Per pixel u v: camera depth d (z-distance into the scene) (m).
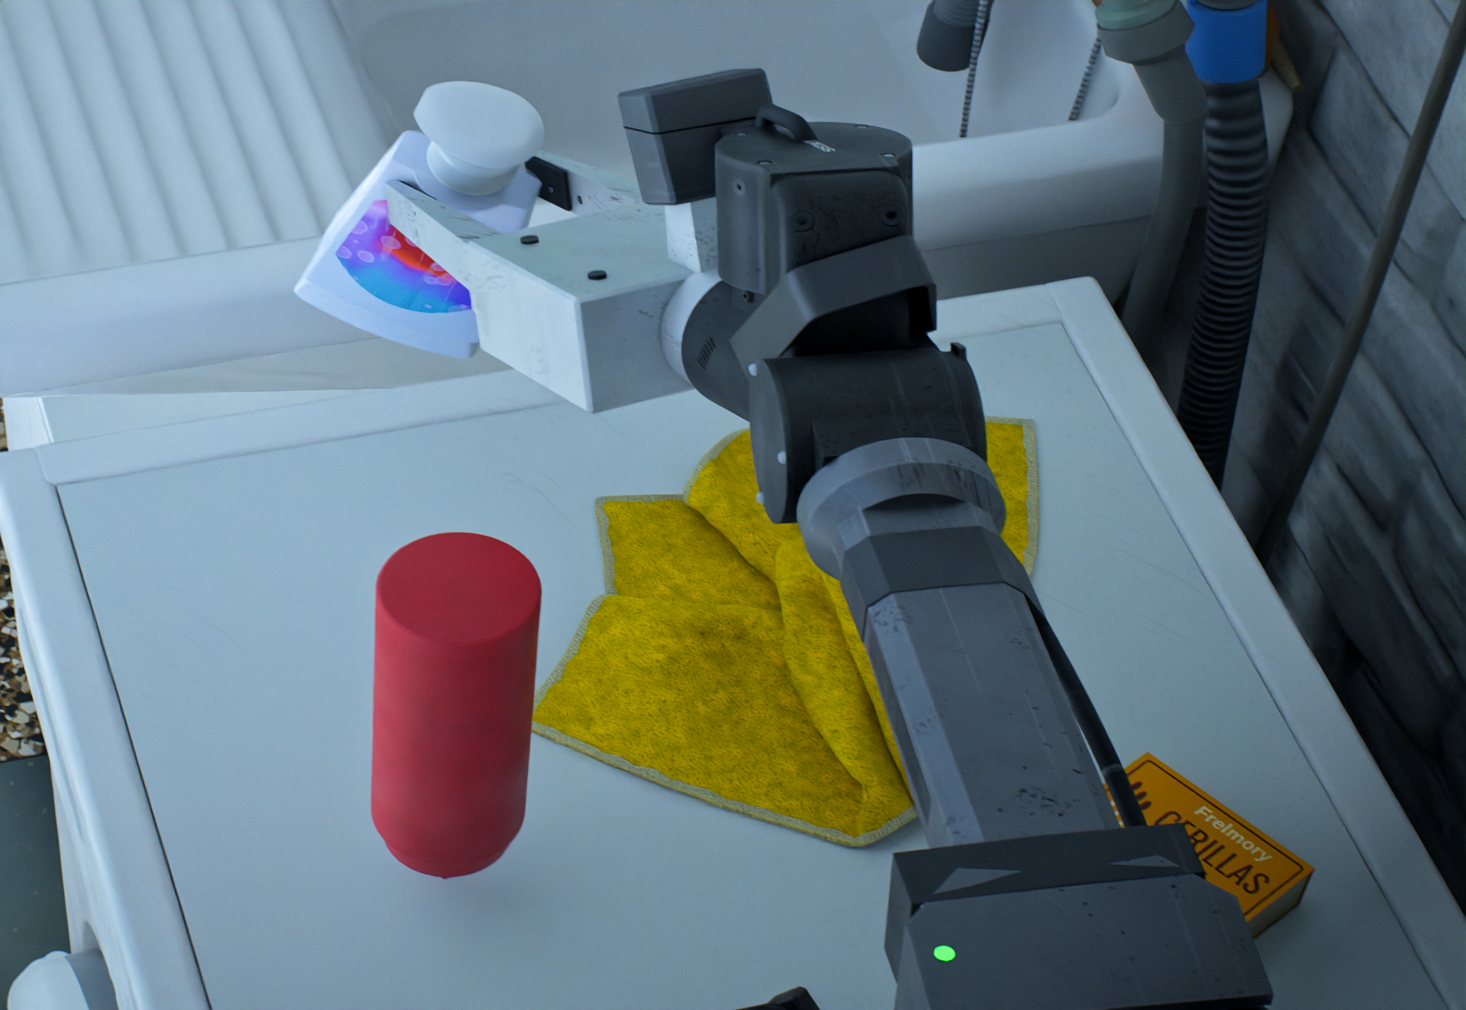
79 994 1.595
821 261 1.133
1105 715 1.474
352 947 1.387
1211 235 1.674
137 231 1.692
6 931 2.373
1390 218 1.486
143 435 1.559
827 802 1.437
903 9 1.934
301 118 1.797
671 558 1.520
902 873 0.947
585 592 1.510
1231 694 1.483
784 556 1.491
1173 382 1.923
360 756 1.449
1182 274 1.889
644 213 1.298
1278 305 1.774
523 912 1.400
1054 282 1.639
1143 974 0.923
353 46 1.930
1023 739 0.990
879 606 1.041
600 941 1.393
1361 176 1.663
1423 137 1.446
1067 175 1.649
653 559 1.520
